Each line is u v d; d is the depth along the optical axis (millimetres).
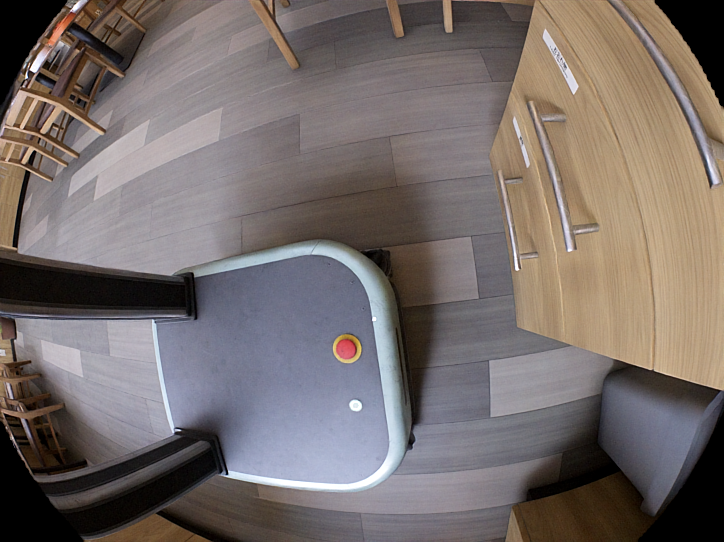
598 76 171
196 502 801
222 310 544
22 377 1016
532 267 468
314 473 467
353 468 453
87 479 233
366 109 813
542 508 469
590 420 572
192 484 408
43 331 1223
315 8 930
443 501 634
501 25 750
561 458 576
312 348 495
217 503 781
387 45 829
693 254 106
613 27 116
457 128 747
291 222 821
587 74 190
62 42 1509
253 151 884
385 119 796
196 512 798
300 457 476
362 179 789
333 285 499
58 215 1261
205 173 923
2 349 1317
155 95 1093
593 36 150
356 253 508
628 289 195
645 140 139
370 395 464
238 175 886
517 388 639
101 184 1116
